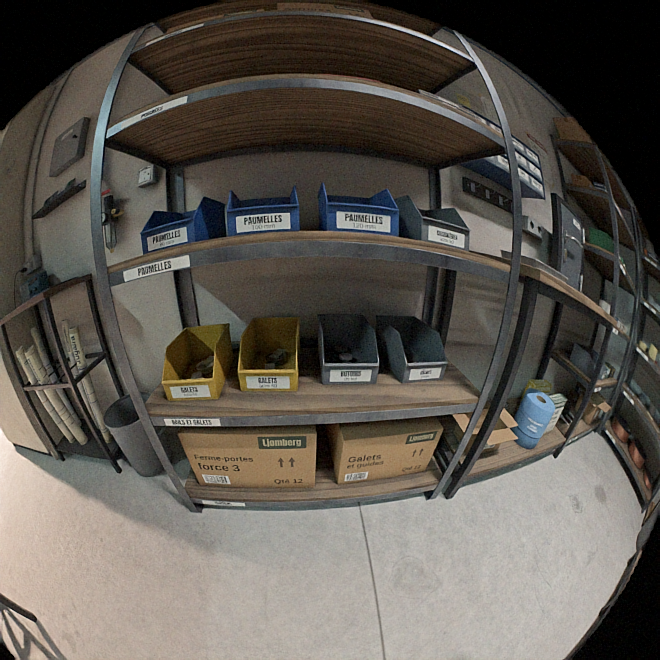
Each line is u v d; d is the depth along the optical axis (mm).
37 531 563
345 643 434
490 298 847
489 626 323
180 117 279
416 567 621
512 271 386
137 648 332
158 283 825
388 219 402
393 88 187
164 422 609
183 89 338
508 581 439
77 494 826
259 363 783
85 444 998
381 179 633
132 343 952
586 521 408
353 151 571
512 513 679
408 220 477
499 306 862
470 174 553
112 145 261
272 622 510
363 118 348
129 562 620
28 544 475
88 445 994
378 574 628
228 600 567
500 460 773
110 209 578
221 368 671
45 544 531
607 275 482
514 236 337
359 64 251
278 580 638
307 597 584
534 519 604
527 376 1070
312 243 397
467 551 616
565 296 370
